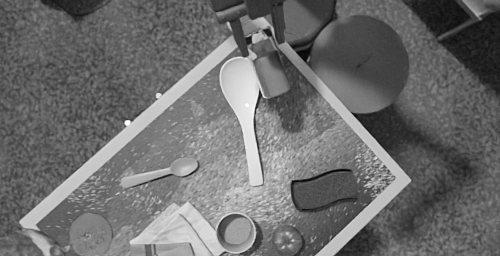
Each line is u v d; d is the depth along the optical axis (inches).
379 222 65.67
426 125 67.28
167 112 26.33
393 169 26.71
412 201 66.17
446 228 66.06
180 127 26.29
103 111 65.19
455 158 67.05
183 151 26.18
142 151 26.06
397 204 66.03
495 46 68.89
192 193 25.99
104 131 64.95
